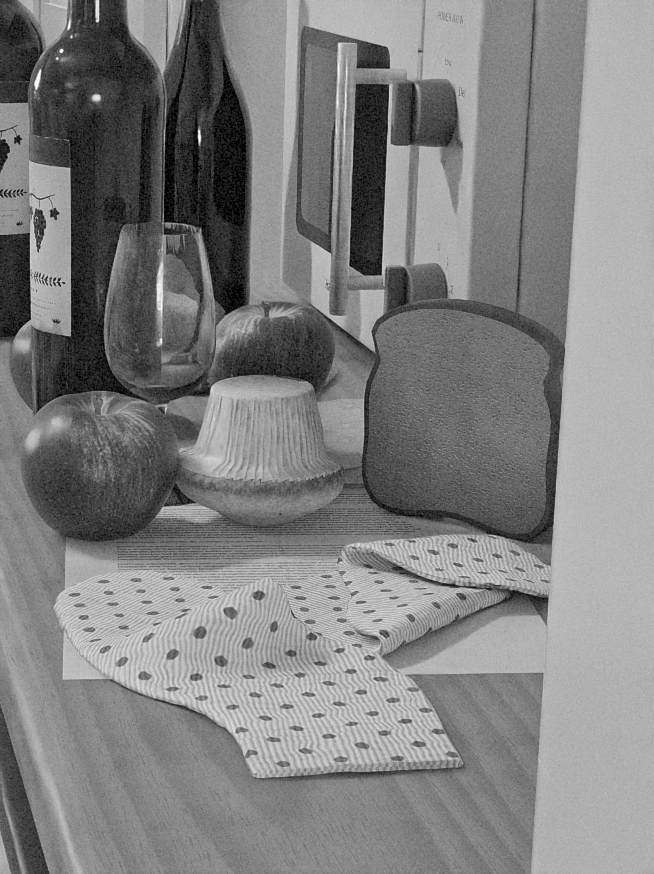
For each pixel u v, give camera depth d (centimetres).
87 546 95.4
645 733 28.6
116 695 77.7
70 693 77.8
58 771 71.1
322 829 67.0
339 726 74.5
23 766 76.5
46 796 70.4
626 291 28.7
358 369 134.0
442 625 85.3
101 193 104.1
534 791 70.5
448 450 99.5
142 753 72.5
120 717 75.7
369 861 64.9
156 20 334.9
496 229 113.1
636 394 28.5
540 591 88.8
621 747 29.5
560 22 110.7
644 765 28.7
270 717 75.2
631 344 28.6
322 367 119.2
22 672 80.2
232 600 80.7
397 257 126.1
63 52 103.5
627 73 28.3
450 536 94.0
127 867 63.9
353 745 72.6
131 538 96.8
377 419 101.4
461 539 93.8
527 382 96.3
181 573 92.0
